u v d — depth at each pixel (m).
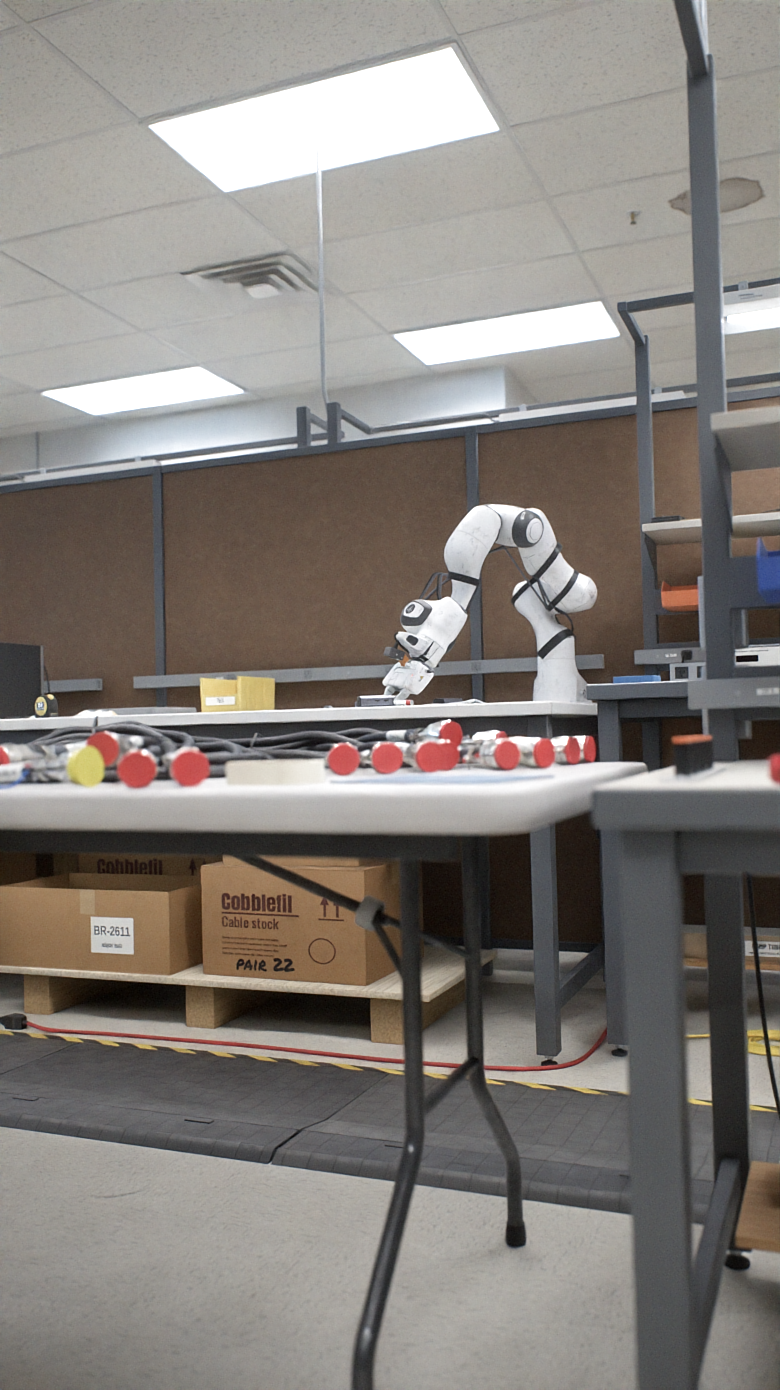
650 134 4.345
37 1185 2.041
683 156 4.519
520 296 5.938
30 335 6.334
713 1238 1.398
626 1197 1.881
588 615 3.601
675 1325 1.044
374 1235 1.804
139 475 4.226
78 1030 3.084
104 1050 2.896
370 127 4.230
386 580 3.859
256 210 4.894
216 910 3.134
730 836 1.049
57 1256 1.758
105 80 3.902
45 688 4.291
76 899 3.255
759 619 3.410
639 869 1.065
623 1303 1.572
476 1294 1.608
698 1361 1.183
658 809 1.030
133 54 3.757
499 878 3.691
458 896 3.741
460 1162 2.045
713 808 1.012
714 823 1.011
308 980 3.015
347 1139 2.175
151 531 4.209
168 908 3.148
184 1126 2.270
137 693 4.217
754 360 7.078
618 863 2.753
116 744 1.370
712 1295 1.309
